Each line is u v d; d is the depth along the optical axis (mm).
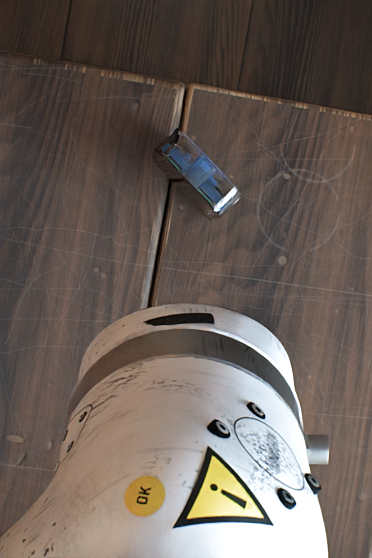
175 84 758
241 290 761
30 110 754
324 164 762
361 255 764
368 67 1516
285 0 1510
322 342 764
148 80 757
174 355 443
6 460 757
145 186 758
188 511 374
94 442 410
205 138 759
